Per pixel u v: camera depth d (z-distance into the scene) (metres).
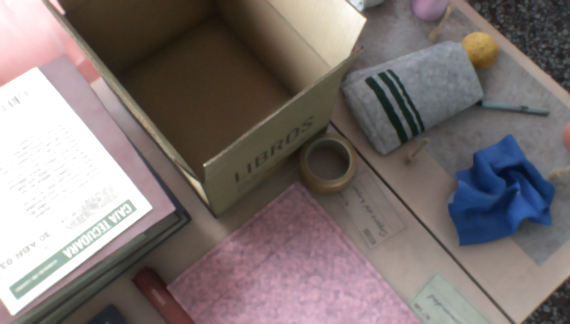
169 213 0.754
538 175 0.911
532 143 0.981
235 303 0.851
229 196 0.845
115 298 0.852
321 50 0.762
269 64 0.984
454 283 0.882
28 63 0.908
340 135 0.973
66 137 0.788
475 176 0.918
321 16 0.716
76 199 0.755
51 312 0.771
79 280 0.771
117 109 0.971
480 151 0.896
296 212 0.910
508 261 0.900
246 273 0.869
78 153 0.780
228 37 1.033
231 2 0.940
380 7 1.079
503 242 0.912
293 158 0.950
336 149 0.950
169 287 0.819
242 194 0.894
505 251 0.906
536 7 1.998
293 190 0.924
